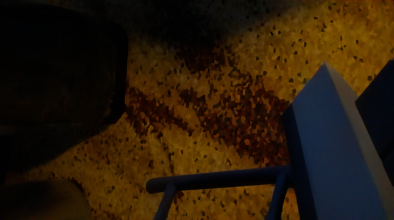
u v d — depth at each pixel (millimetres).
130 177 436
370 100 53
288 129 55
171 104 418
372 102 52
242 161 387
